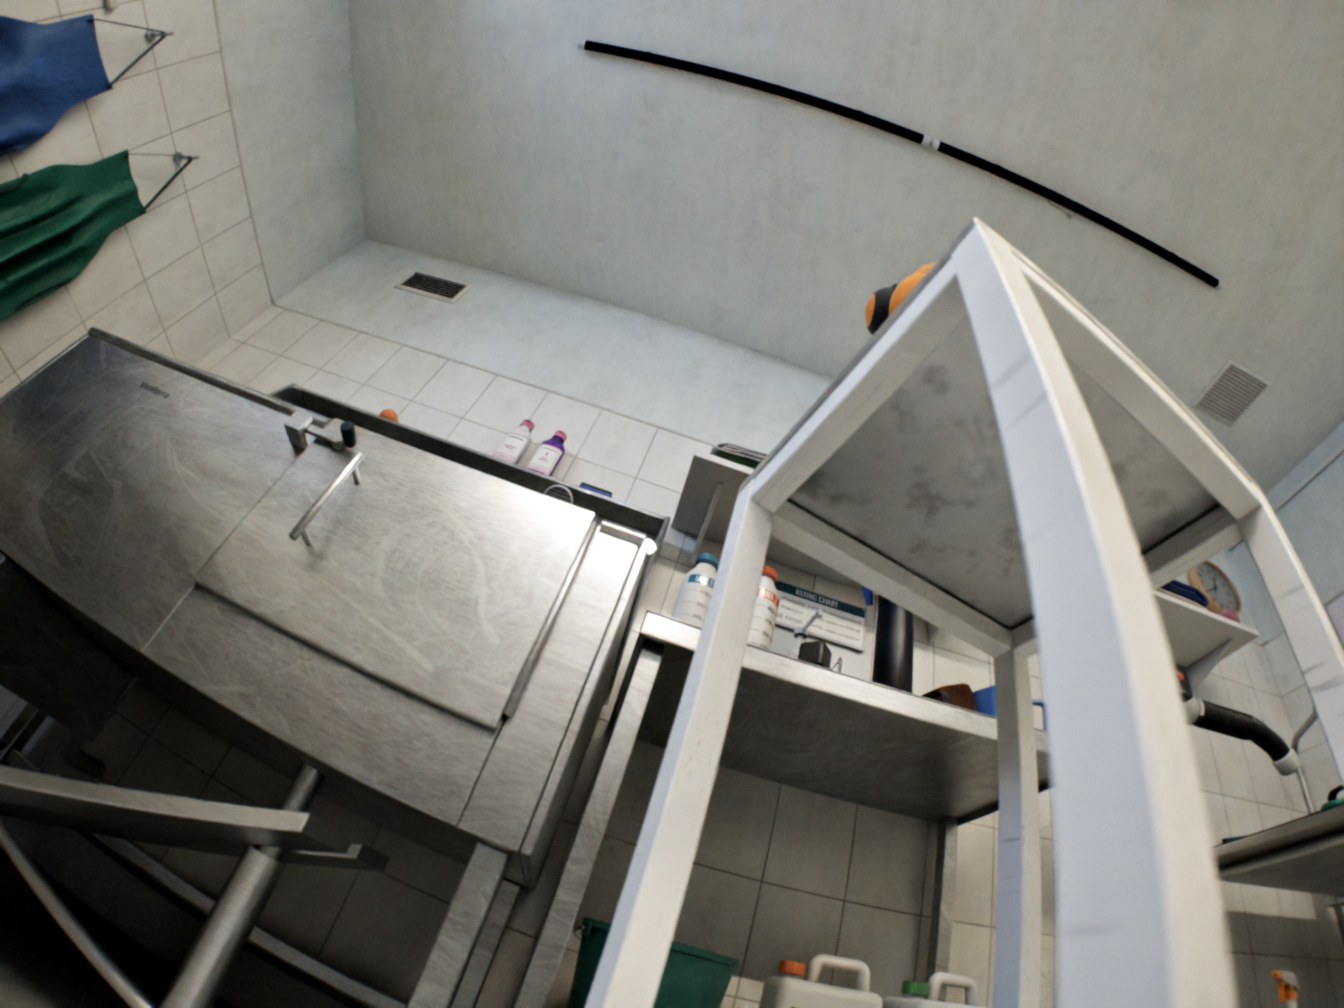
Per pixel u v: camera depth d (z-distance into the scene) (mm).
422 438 1673
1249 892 1144
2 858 685
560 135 1996
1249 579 2015
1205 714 991
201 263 1669
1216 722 990
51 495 673
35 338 1161
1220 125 1279
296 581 676
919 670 1539
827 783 1199
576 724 651
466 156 2139
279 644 632
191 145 1434
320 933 880
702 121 1839
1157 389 413
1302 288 1465
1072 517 196
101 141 1141
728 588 549
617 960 328
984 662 1589
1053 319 398
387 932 915
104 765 945
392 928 922
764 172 1909
